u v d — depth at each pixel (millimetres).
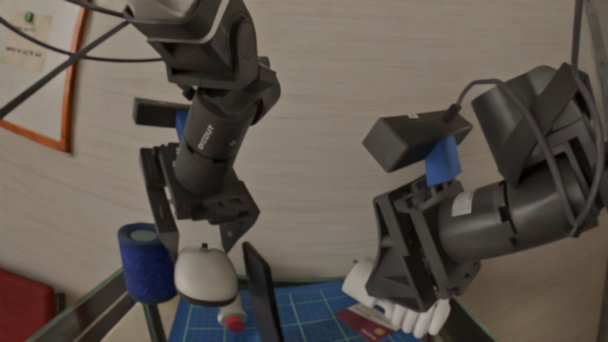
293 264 340
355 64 519
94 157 276
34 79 250
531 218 131
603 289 440
